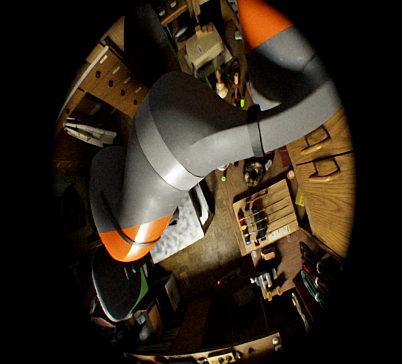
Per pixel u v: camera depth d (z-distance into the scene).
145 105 0.170
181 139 0.155
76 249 2.053
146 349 1.062
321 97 0.100
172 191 0.205
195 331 1.071
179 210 0.991
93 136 1.284
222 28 0.759
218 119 0.142
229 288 1.467
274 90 0.146
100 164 0.266
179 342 1.024
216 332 1.217
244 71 0.739
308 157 0.417
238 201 0.747
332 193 0.340
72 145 1.454
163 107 0.151
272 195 0.706
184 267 1.583
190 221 0.974
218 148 0.154
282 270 0.736
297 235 0.714
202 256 1.529
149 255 1.155
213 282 1.507
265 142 0.141
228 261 1.463
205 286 1.530
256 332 1.231
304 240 0.705
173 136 0.155
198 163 0.174
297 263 0.716
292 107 0.111
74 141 1.493
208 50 0.696
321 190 0.394
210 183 1.488
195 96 0.147
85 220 1.955
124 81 0.986
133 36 1.139
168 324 1.344
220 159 0.170
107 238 0.251
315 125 0.126
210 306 1.304
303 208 0.687
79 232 2.011
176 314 1.539
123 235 0.230
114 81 0.939
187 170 0.181
